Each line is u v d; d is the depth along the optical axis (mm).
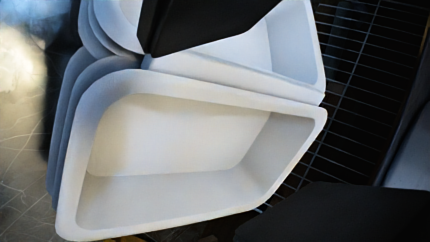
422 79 304
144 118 202
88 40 134
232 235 809
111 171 216
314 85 249
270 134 286
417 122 309
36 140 210
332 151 682
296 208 64
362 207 50
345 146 733
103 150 200
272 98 187
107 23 118
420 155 277
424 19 756
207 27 58
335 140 673
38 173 218
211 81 154
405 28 796
